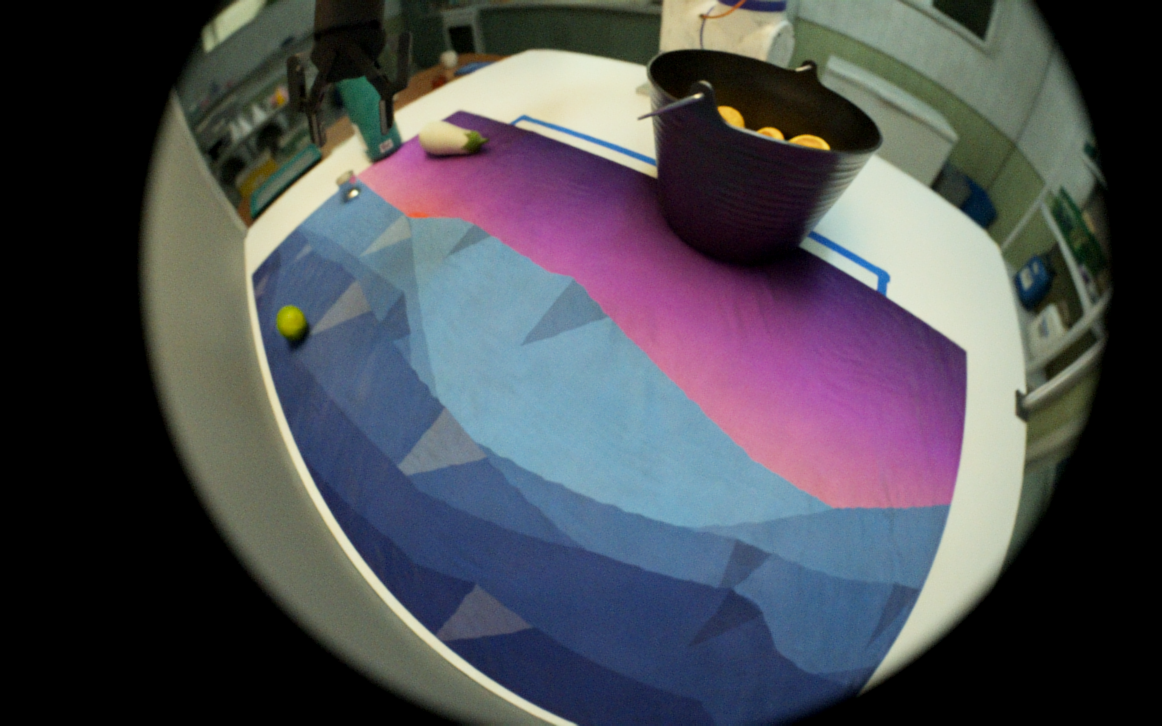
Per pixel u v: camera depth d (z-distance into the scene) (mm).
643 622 185
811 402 335
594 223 509
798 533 238
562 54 1106
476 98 841
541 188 561
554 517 259
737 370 365
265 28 1418
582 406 336
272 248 463
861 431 304
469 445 298
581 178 580
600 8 2057
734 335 394
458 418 316
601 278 443
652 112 331
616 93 836
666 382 356
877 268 471
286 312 314
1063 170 539
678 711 93
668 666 145
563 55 1096
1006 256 1135
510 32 2651
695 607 194
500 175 586
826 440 304
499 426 315
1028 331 649
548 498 271
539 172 591
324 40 158
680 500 274
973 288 446
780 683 103
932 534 188
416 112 815
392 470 263
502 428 314
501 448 300
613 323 402
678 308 418
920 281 455
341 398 304
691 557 233
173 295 114
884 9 1295
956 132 1474
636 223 509
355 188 558
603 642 168
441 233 490
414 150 663
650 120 733
